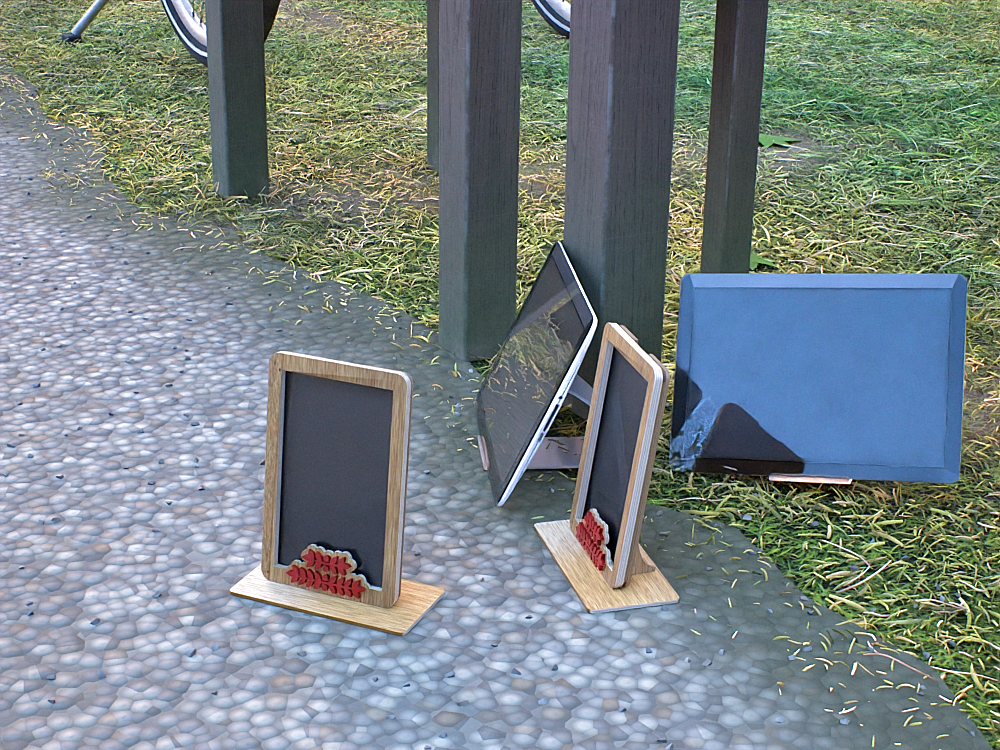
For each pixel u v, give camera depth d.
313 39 3.301
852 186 2.277
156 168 2.377
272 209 2.188
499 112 1.597
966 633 1.187
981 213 2.159
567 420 1.545
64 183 2.266
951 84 2.977
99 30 3.388
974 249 2.049
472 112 1.583
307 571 1.219
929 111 2.755
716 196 1.794
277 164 2.387
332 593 1.218
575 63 1.451
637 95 1.426
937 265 2.000
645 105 1.434
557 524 1.332
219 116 2.191
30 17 3.544
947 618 1.212
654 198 1.471
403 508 1.186
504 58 1.580
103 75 2.970
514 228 1.649
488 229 1.635
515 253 1.660
